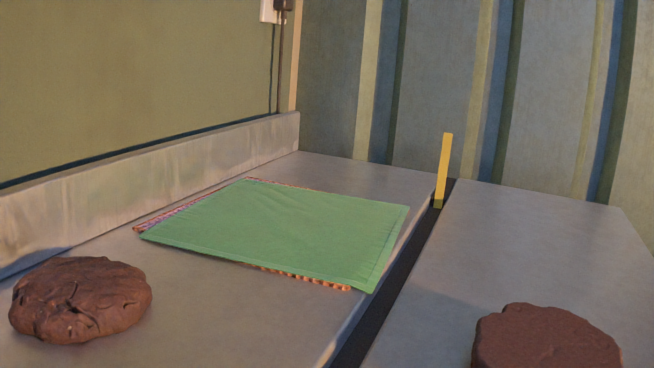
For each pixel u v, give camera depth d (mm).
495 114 822
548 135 767
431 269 429
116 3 453
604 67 727
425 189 678
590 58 708
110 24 453
